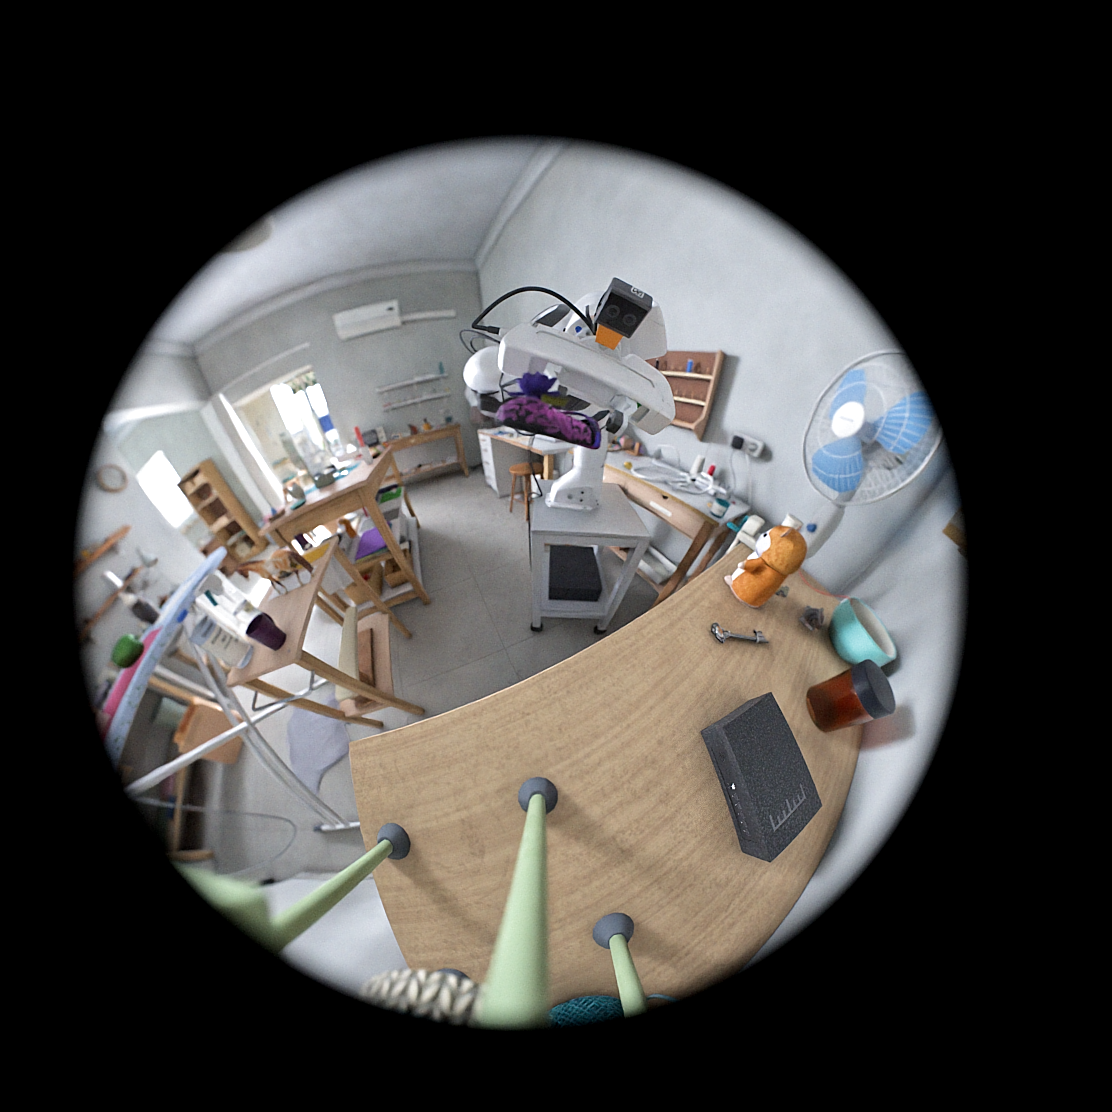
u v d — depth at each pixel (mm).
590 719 182
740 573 251
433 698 882
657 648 226
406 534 1644
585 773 147
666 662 212
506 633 1116
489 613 1214
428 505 2329
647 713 177
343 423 1943
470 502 2262
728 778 104
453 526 1919
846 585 293
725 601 259
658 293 397
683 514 629
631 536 581
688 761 135
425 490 2720
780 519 501
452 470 3198
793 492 418
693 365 519
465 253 859
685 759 137
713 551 809
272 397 1727
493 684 928
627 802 122
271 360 869
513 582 1371
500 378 349
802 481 371
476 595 1313
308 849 300
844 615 137
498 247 732
